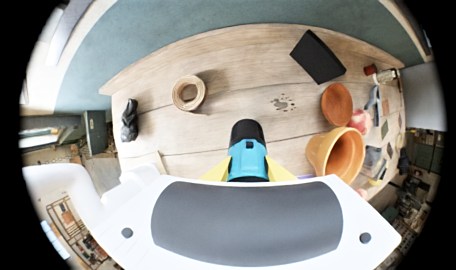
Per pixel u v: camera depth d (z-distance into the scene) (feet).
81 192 0.273
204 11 0.542
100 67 0.596
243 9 0.568
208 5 0.494
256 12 0.601
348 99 0.795
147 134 1.111
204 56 1.006
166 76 1.048
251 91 1.002
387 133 0.858
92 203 0.319
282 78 0.972
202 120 1.052
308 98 0.965
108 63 0.625
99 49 0.410
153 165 1.076
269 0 0.474
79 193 0.254
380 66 0.779
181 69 1.032
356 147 0.630
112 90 1.013
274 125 1.009
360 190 0.841
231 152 0.630
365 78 0.859
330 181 0.191
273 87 0.984
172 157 1.106
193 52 0.929
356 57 0.847
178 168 1.110
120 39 0.471
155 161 1.087
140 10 0.341
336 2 0.317
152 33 0.589
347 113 0.821
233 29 0.732
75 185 0.246
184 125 1.069
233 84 1.009
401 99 0.728
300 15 0.581
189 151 1.084
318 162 0.658
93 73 0.592
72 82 0.431
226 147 1.055
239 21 0.697
